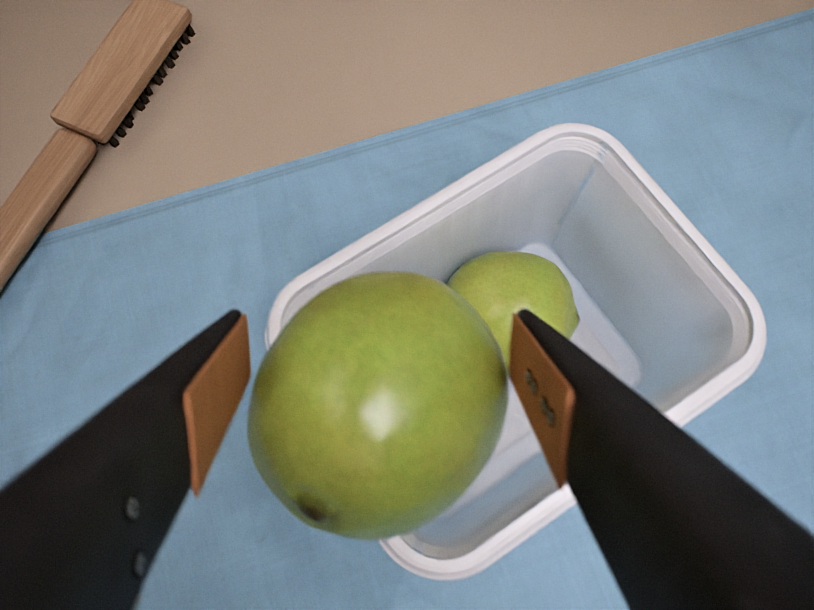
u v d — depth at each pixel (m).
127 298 0.383
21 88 0.432
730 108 0.418
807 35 0.435
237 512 0.344
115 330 0.377
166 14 0.420
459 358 0.150
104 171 0.411
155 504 0.097
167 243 0.394
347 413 0.139
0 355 0.373
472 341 0.155
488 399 0.154
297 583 0.332
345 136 0.417
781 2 0.445
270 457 0.147
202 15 0.449
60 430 0.359
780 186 0.400
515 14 0.445
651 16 0.443
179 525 0.342
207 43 0.441
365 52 0.437
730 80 0.425
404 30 0.442
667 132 0.413
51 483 0.079
